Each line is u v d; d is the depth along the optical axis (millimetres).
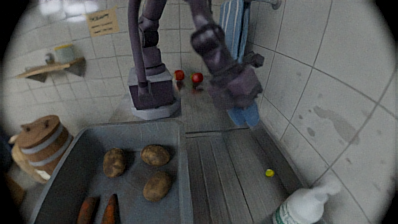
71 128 1149
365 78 156
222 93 236
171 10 771
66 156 282
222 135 519
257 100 510
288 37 317
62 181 251
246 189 349
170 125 416
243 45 455
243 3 394
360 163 168
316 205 189
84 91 972
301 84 298
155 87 521
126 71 950
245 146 476
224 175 387
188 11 789
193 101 719
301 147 309
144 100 401
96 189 319
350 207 174
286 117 360
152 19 415
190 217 206
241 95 236
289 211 224
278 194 334
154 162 365
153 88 520
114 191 322
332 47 206
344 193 191
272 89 414
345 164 196
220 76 240
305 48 271
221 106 256
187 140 497
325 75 232
